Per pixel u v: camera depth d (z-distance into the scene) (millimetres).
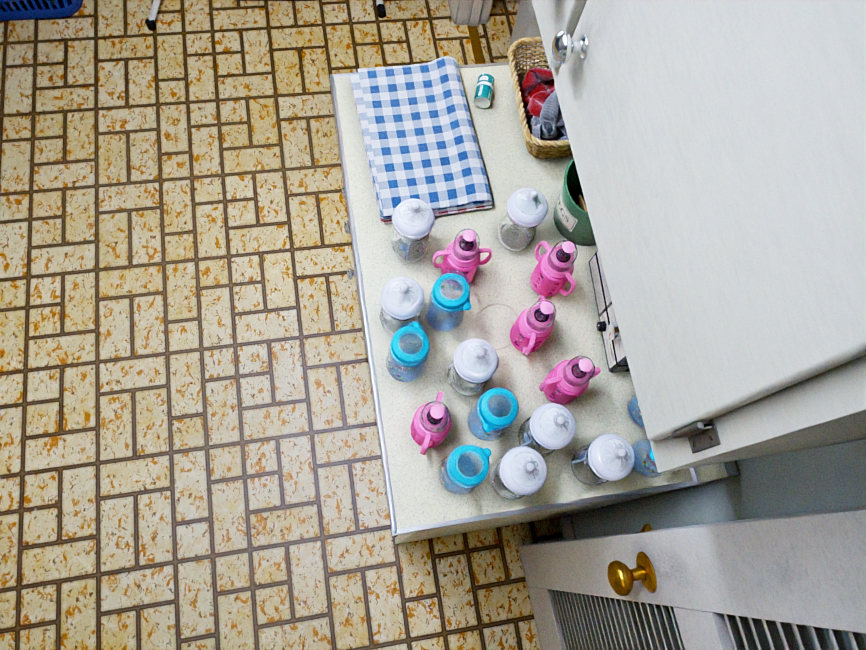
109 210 2206
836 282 373
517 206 1148
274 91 2417
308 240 2236
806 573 696
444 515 1096
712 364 507
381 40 2537
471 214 1285
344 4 2577
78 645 1785
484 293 1233
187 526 1907
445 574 1928
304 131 2374
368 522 1956
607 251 671
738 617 846
